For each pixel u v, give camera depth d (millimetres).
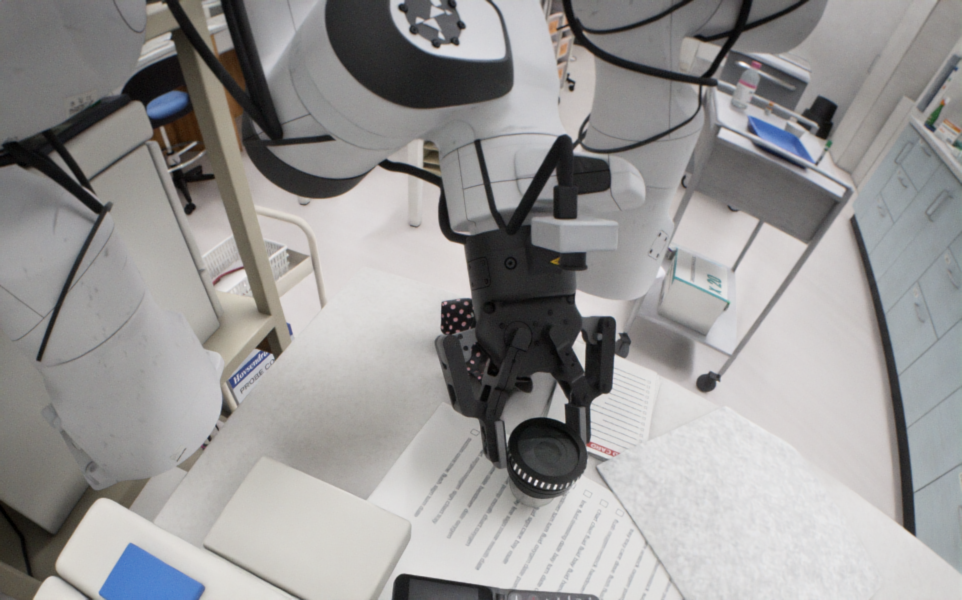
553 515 378
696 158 978
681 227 1926
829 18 2005
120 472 382
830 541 370
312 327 447
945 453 1151
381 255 1767
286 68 162
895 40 1592
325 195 265
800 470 394
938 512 1146
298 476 354
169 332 328
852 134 2309
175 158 1776
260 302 641
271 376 426
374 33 130
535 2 154
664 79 232
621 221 377
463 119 193
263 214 962
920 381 1343
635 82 245
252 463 396
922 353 1342
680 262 1264
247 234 518
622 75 246
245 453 399
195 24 260
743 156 778
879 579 358
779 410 1530
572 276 258
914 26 1345
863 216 1952
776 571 360
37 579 532
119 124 320
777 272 1852
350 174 240
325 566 333
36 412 439
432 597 334
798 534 371
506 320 284
